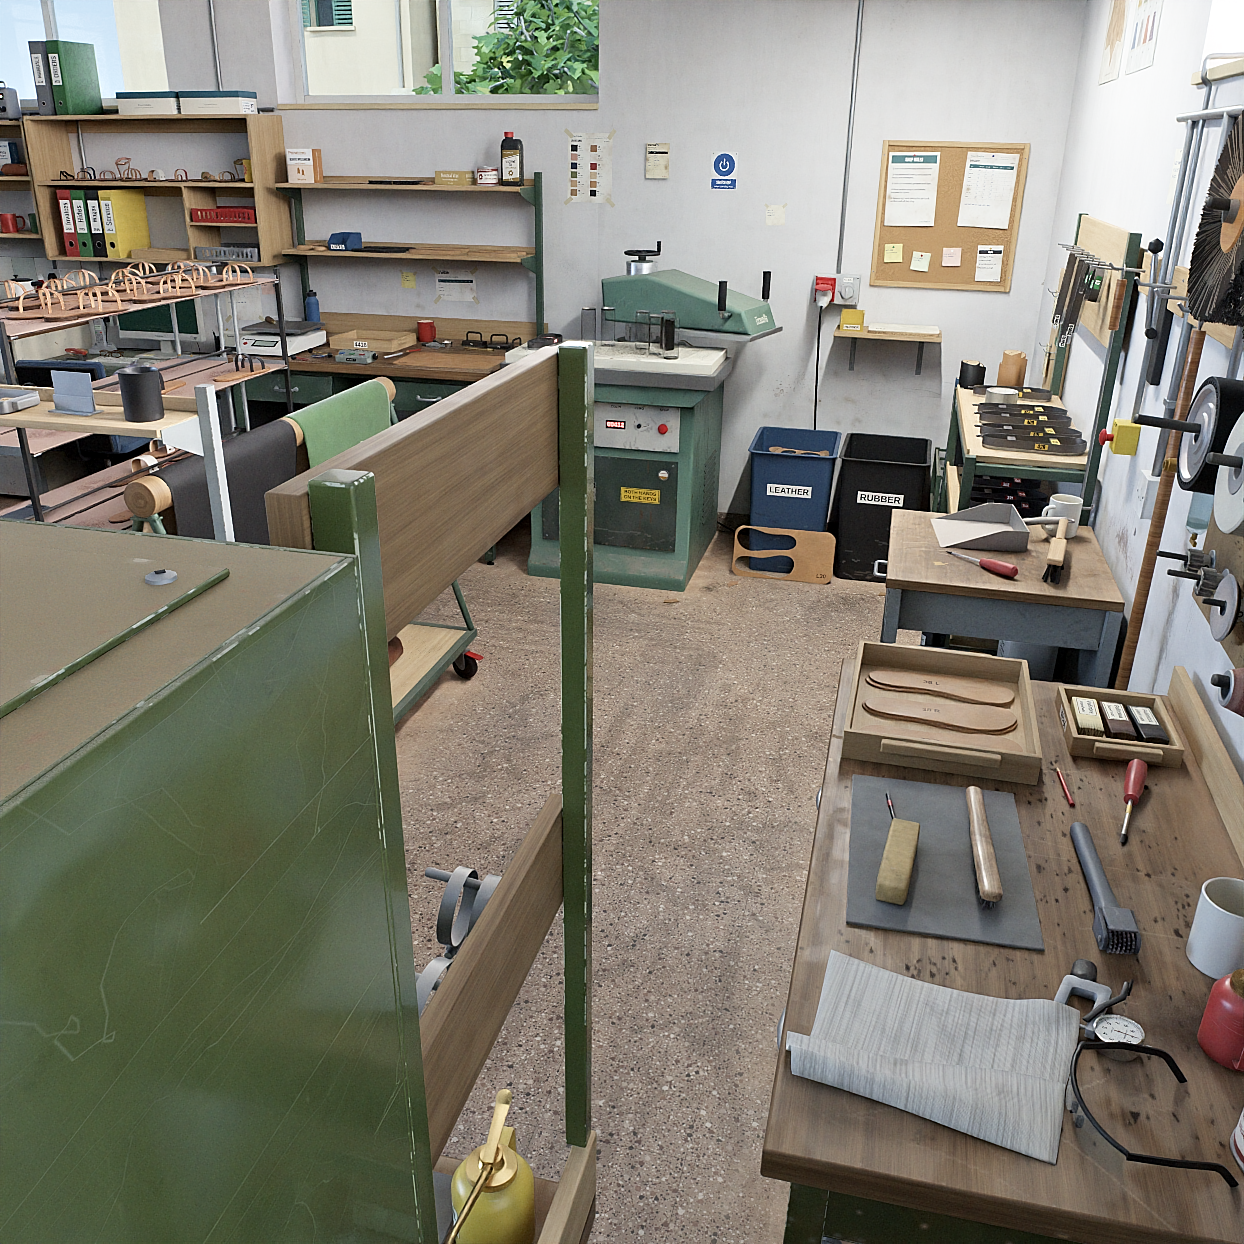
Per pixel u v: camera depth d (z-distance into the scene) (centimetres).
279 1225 36.5
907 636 431.7
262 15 502.4
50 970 24.3
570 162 494.7
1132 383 269.8
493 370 464.6
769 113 466.3
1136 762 166.9
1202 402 167.4
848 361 499.1
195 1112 30.8
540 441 69.1
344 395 336.8
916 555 269.0
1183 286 221.2
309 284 545.0
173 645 30.1
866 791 163.4
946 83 445.2
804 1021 120.7
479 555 60.8
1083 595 246.4
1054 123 441.1
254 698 31.5
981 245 465.0
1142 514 231.2
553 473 72.6
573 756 82.1
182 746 28.4
